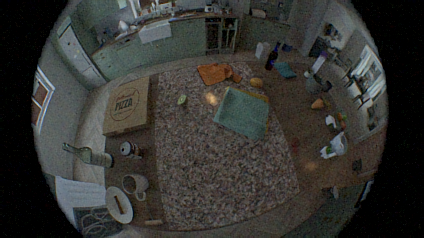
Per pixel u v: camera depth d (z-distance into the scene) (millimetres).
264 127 468
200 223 287
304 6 1352
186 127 493
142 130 482
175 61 2167
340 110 470
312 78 522
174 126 495
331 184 829
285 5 1473
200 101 561
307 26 1938
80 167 945
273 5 1446
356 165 677
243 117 489
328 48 2053
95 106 1639
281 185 350
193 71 674
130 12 1264
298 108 542
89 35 986
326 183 875
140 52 1707
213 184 374
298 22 1892
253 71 682
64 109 981
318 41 1998
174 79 642
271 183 361
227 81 629
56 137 630
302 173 362
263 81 638
